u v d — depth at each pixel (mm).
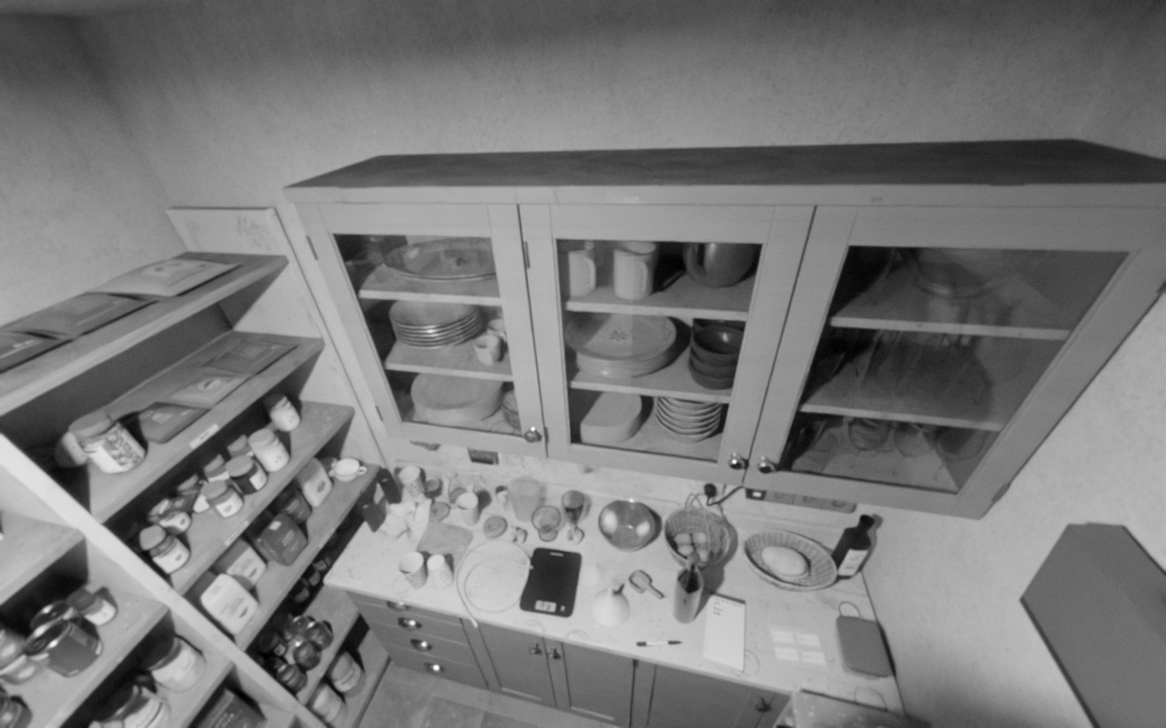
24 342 866
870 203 622
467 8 884
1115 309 636
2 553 850
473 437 1144
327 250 907
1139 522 626
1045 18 709
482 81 954
